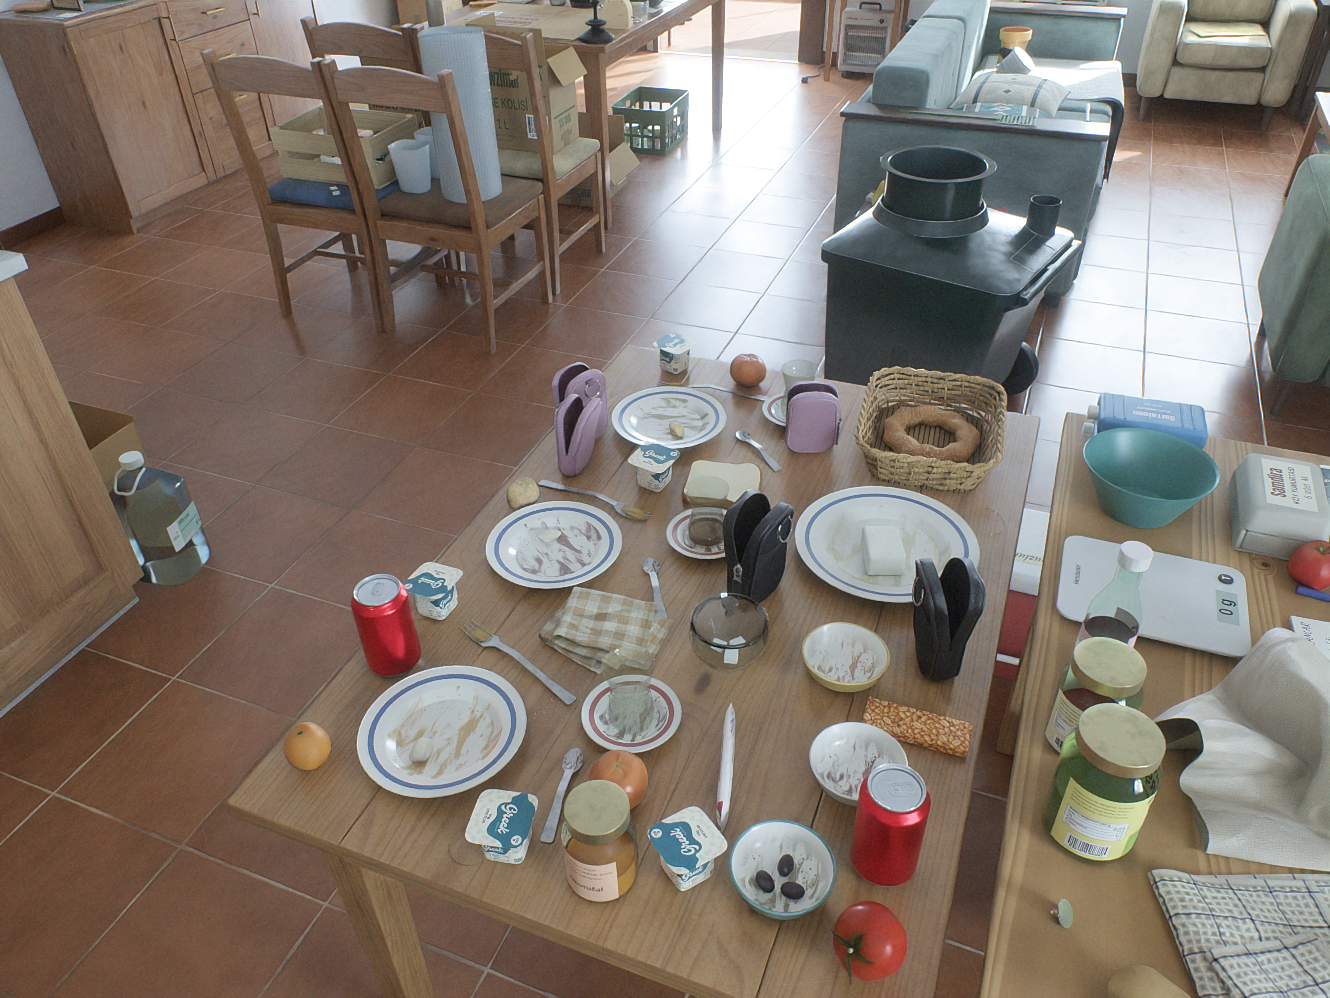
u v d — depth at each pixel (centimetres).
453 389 322.3
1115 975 85.0
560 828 104.7
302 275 395.4
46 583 212.0
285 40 488.7
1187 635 119.9
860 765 109.6
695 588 134.1
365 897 121.6
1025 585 202.5
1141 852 98.8
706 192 459.4
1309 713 103.4
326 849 105.4
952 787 107.8
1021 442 160.2
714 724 115.4
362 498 276.1
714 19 499.3
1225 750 101.3
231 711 215.5
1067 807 95.5
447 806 107.2
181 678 223.5
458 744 113.2
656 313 362.5
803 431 155.3
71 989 167.4
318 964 170.0
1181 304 359.6
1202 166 473.3
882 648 120.1
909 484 150.8
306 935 174.2
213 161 462.3
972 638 125.6
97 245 424.1
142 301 379.4
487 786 109.2
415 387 323.8
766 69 630.4
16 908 179.5
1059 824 97.4
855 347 280.3
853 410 168.9
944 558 136.0
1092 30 465.8
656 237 418.5
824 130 529.1
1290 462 139.0
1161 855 98.5
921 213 259.5
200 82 446.3
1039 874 97.1
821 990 90.6
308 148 339.2
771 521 122.4
